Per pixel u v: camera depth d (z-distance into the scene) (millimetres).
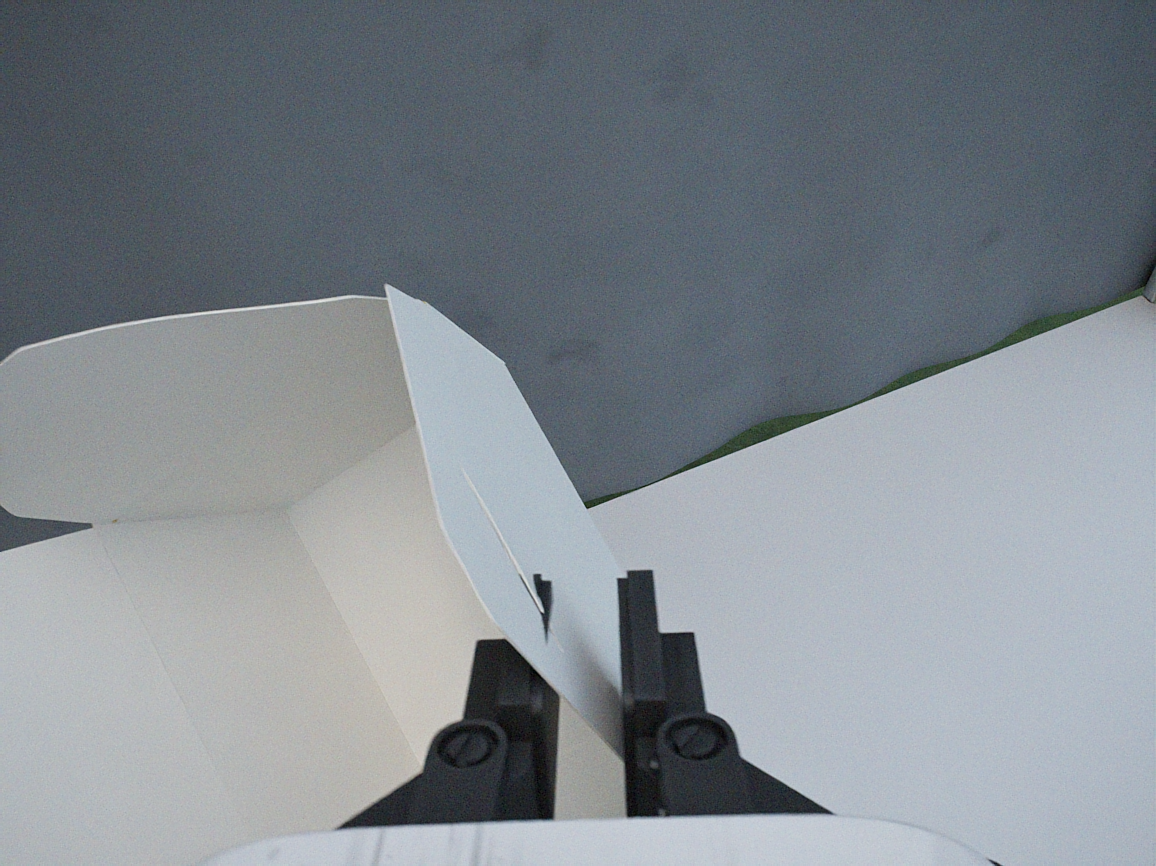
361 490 304
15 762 212
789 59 436
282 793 258
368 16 348
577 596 210
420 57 366
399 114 381
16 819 207
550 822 112
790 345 595
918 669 534
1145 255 666
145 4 313
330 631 301
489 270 455
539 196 432
